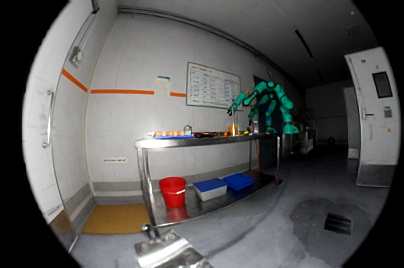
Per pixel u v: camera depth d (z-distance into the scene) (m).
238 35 2.154
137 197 1.135
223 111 1.908
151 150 1.308
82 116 0.802
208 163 1.709
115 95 1.086
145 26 1.234
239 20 1.690
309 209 0.785
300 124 4.088
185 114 1.571
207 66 1.777
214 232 0.773
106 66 0.991
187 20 1.629
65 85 0.449
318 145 4.404
